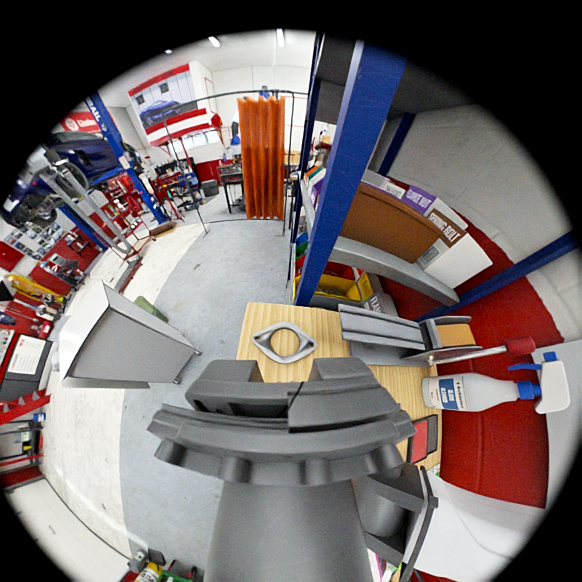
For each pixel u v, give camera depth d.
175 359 0.833
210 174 3.104
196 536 0.476
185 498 0.631
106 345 0.324
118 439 0.698
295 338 0.242
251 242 1.686
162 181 2.490
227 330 1.191
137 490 0.547
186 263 1.500
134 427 0.785
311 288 0.247
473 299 0.135
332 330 0.253
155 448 0.759
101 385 0.359
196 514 0.582
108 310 0.286
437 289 0.163
